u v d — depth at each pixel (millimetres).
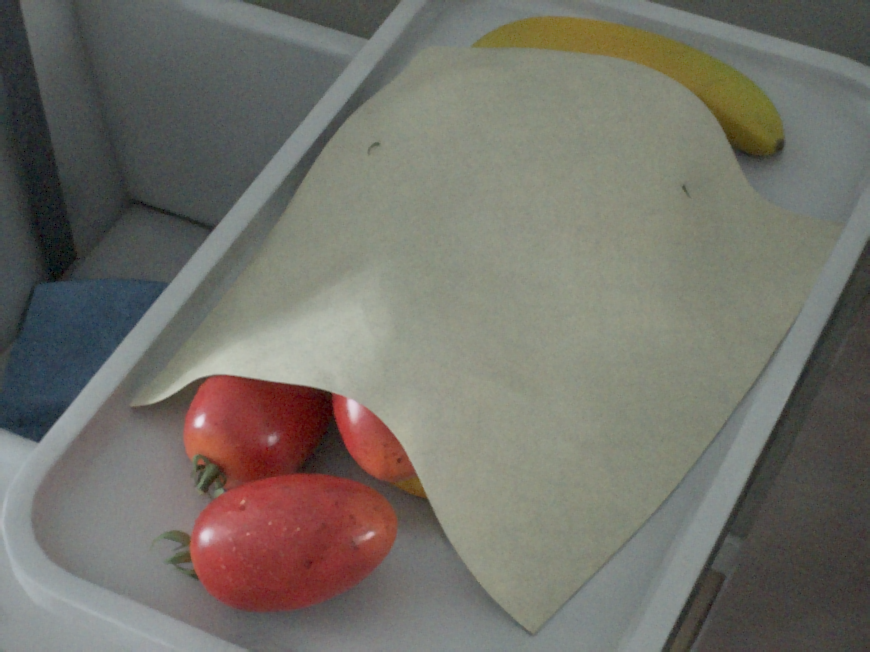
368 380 760
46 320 1121
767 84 983
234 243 899
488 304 826
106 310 1118
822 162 943
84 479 823
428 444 760
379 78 988
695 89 942
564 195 862
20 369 1104
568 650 760
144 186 1183
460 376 780
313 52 1034
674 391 846
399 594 780
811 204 924
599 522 797
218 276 894
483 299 826
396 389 759
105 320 1118
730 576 762
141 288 1116
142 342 856
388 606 776
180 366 857
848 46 1212
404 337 774
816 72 975
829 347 1399
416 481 801
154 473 824
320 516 736
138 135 1152
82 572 791
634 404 842
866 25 1195
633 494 809
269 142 1101
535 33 967
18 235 1107
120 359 849
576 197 863
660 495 809
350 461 826
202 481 789
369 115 927
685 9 1251
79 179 1146
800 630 744
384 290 802
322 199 910
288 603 750
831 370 833
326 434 836
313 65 1041
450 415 769
